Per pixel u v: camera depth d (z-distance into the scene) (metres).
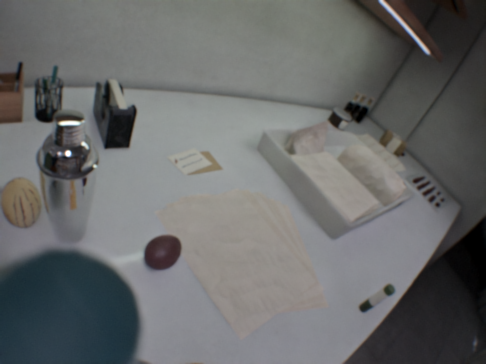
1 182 0.443
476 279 2.810
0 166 0.465
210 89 1.093
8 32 0.541
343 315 0.544
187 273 0.487
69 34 0.655
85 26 0.665
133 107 0.607
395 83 1.806
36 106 0.586
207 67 1.006
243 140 0.928
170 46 0.864
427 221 1.089
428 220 1.102
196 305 0.447
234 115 1.045
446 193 1.563
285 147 0.963
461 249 3.241
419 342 1.703
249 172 0.802
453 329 1.939
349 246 0.731
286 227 0.686
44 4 0.552
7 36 0.547
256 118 1.105
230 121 0.995
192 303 0.447
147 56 0.847
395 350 1.582
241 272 0.531
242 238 0.598
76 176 0.326
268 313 0.482
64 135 0.300
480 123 1.381
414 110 1.726
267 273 0.553
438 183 1.634
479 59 1.303
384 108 1.906
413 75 1.687
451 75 1.471
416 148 1.768
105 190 0.548
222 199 0.666
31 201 0.376
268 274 0.552
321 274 0.613
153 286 0.442
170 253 0.443
